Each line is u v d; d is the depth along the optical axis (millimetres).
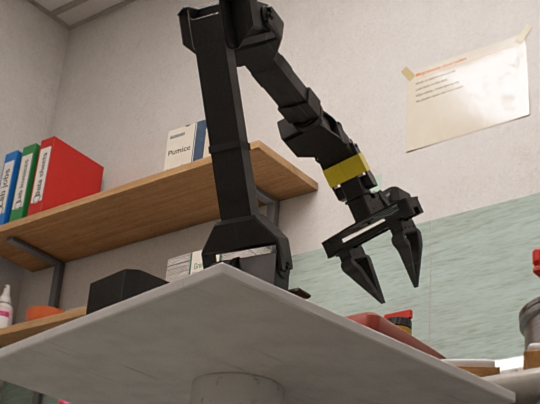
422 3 2690
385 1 2770
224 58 1331
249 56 1428
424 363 1160
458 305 2269
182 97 3096
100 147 3230
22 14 3438
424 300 2324
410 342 2044
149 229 2882
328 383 1233
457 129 2465
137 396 1322
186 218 2814
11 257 3097
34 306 2825
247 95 2936
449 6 2633
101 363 1229
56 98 3475
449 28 2604
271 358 1177
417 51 2635
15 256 3089
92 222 2871
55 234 2948
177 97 3110
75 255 3054
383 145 2578
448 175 2429
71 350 1200
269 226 1315
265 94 2895
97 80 3379
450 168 2434
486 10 2558
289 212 2670
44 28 3502
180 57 3177
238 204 1325
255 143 2498
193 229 2848
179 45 3204
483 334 2205
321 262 2537
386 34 2720
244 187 1321
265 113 2865
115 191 2729
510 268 2230
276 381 1239
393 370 1184
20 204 2973
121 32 3409
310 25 2901
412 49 2648
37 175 2981
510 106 2402
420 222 2423
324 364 1182
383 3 2771
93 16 3518
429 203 2429
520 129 2363
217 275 1003
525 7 2491
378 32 2740
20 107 3344
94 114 3316
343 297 2457
